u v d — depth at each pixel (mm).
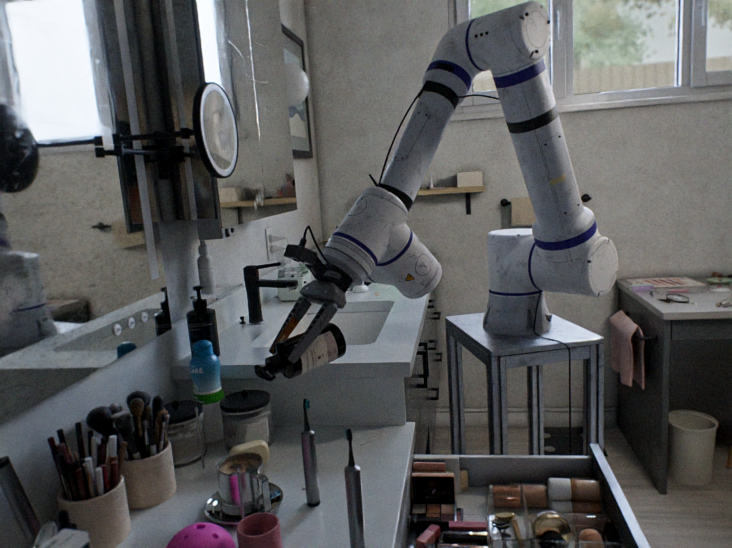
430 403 2217
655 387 2314
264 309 1902
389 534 922
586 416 1625
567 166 1391
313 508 1010
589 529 1041
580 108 2669
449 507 1175
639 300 2447
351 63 2799
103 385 1108
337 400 1335
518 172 2779
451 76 1325
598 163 2720
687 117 2630
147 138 1105
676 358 2830
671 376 2849
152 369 1283
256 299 1699
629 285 2659
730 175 2647
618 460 2595
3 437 865
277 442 1275
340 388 1328
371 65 2787
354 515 870
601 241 1474
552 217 1440
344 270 1045
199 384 1272
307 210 2683
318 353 1023
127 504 975
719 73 2599
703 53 2594
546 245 1476
